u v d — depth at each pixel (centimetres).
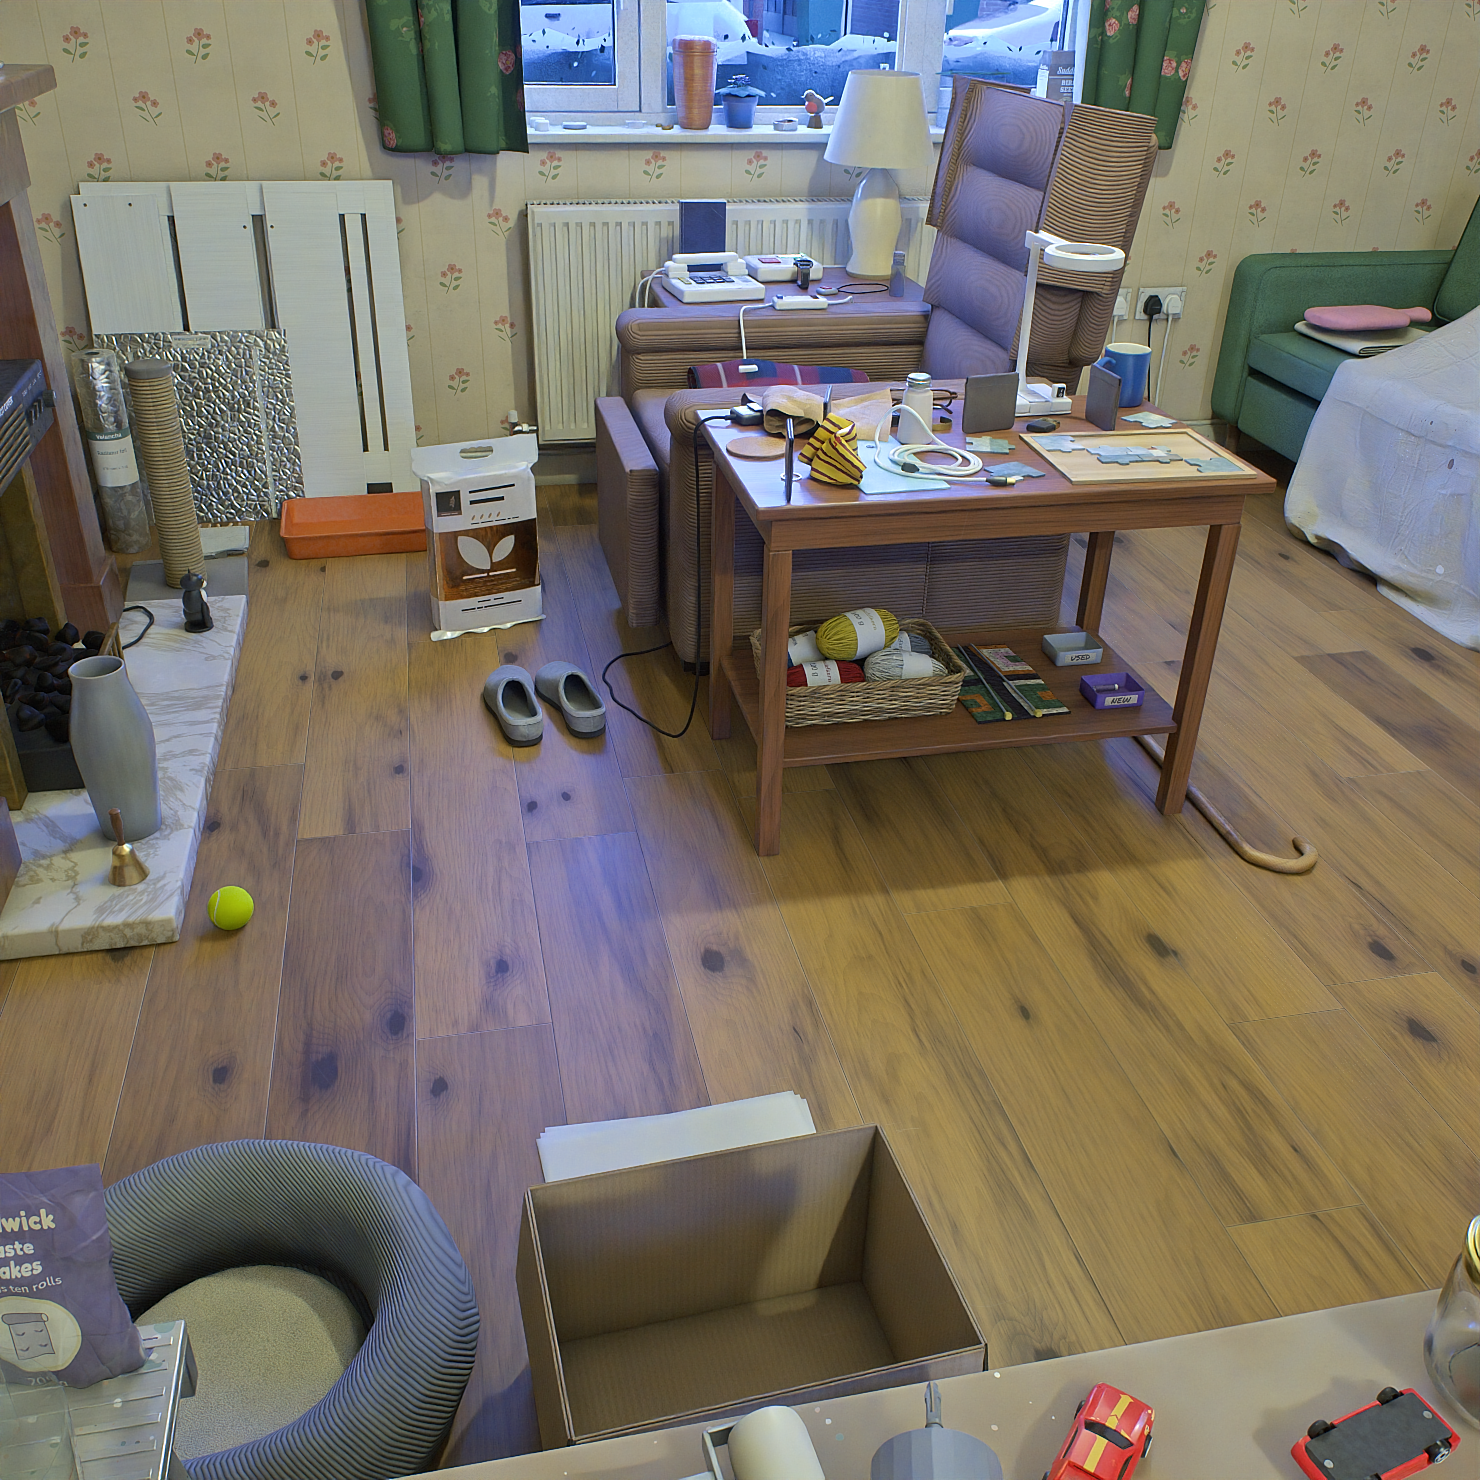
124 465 330.7
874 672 236.1
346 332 351.7
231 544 345.1
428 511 290.9
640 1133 177.8
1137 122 243.4
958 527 210.7
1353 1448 60.3
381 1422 127.5
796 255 352.7
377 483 379.5
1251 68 376.4
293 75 330.1
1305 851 234.4
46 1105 179.9
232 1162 152.2
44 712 243.3
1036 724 238.0
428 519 291.9
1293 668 299.3
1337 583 340.8
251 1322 146.8
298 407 355.0
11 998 197.7
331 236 344.0
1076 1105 184.0
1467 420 309.1
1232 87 377.8
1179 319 407.3
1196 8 353.1
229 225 338.5
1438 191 404.8
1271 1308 157.0
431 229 352.9
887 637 239.0
